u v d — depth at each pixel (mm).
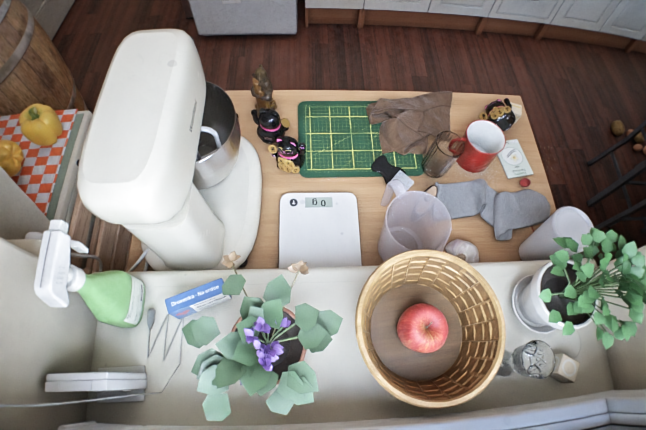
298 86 1990
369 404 543
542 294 461
